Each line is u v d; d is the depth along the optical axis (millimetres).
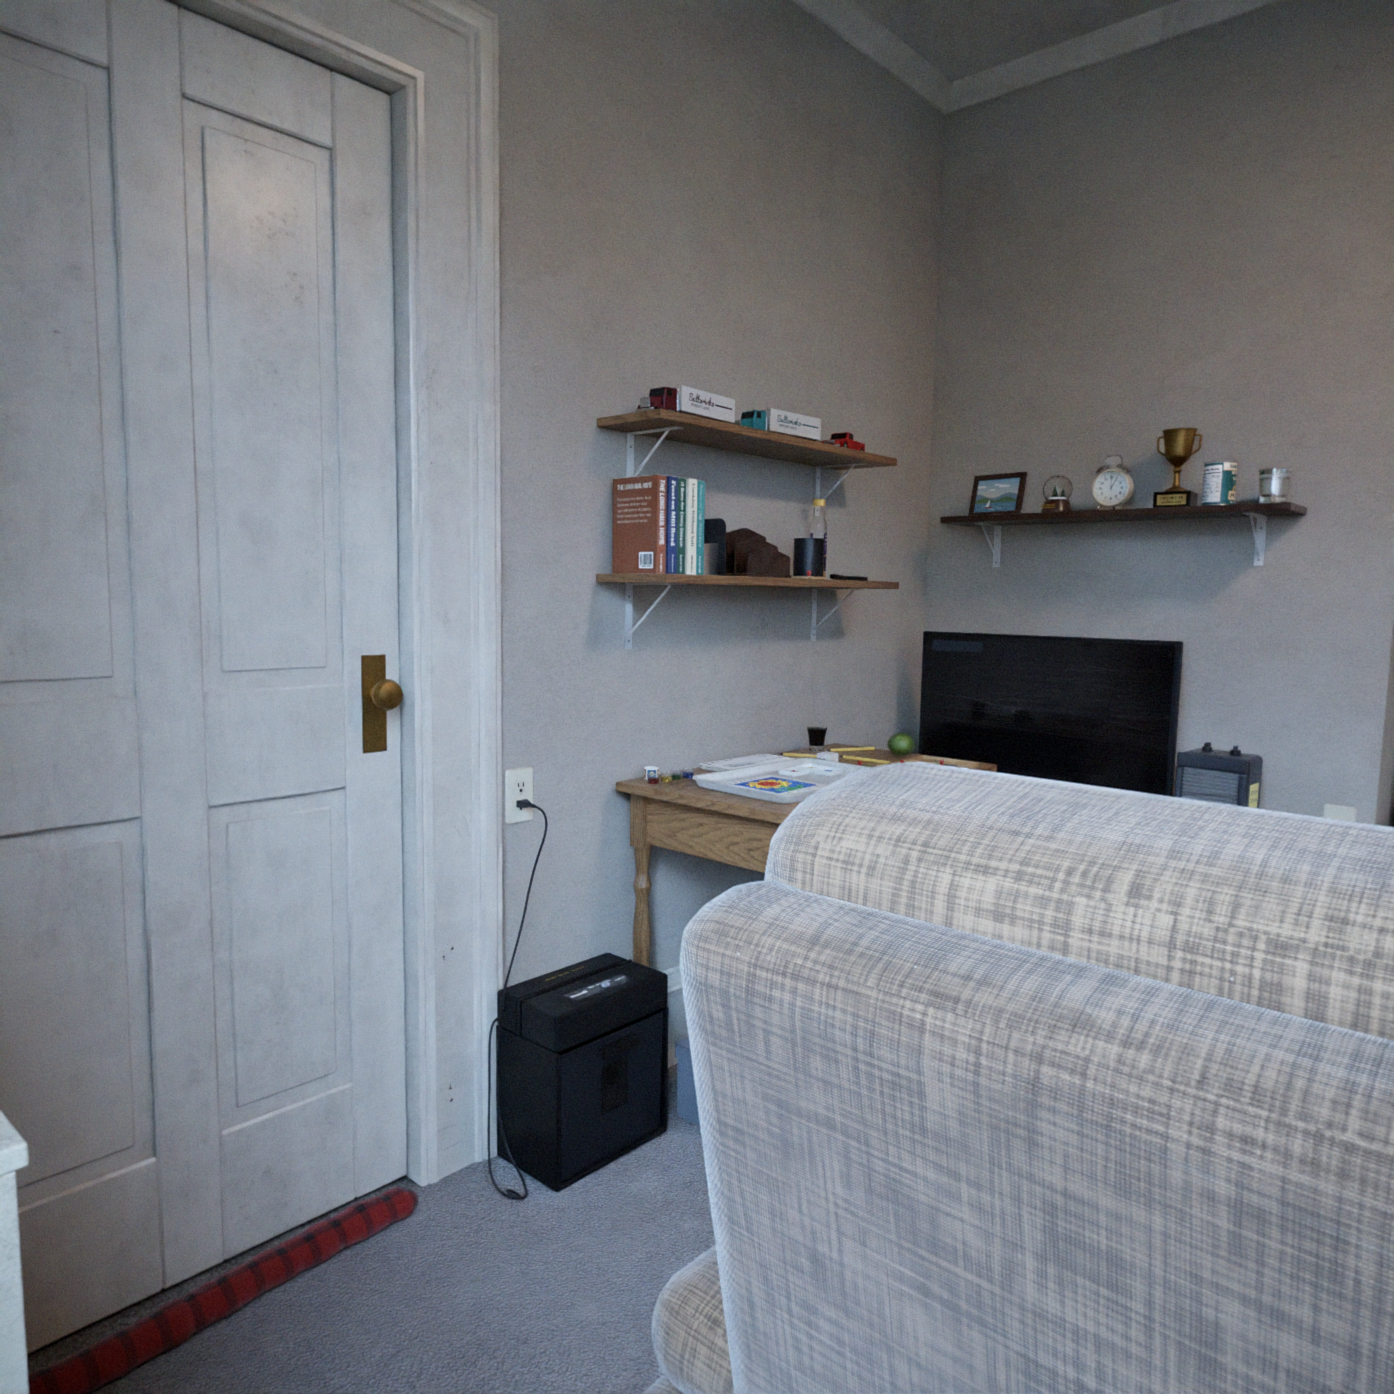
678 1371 748
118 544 1516
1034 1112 368
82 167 1435
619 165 2136
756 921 470
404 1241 1796
